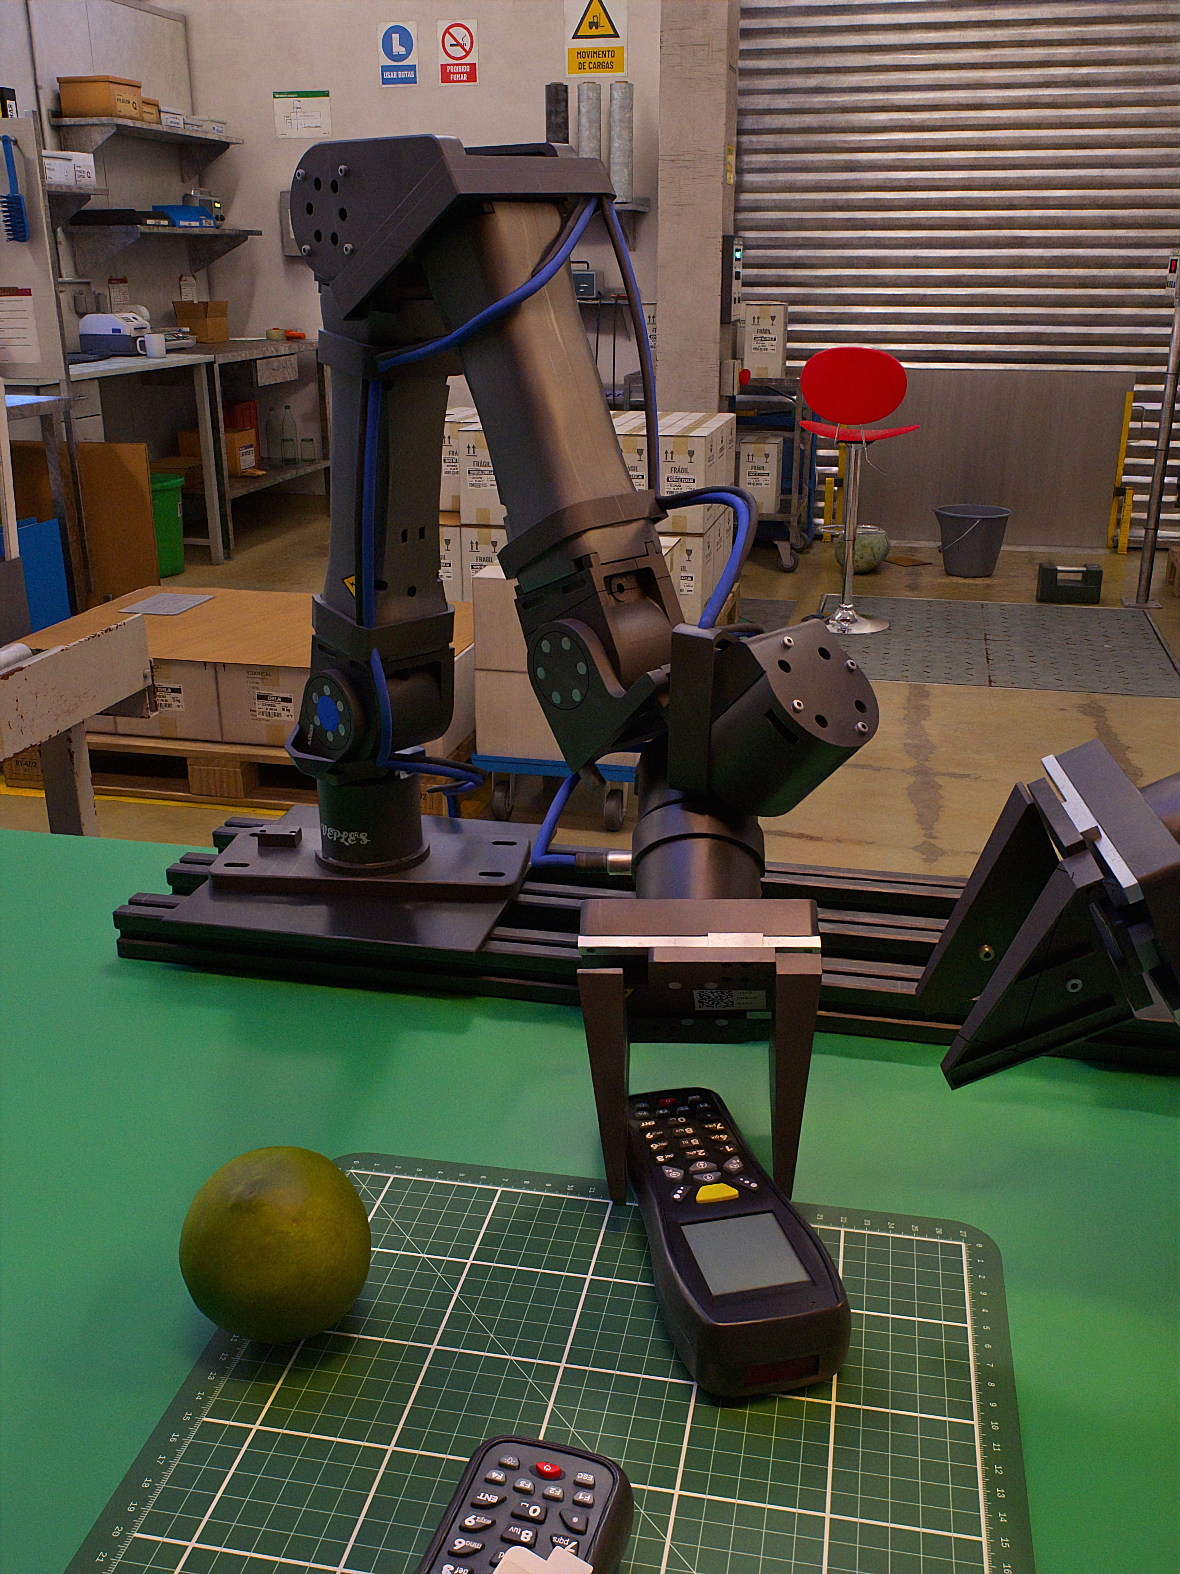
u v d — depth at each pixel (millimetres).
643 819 646
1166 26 6057
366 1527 464
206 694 3551
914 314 6633
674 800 642
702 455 4483
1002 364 6618
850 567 5263
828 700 601
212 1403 514
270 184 7161
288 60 6937
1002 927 565
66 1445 500
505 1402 515
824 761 598
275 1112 695
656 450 687
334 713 800
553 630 657
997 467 6658
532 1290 571
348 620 772
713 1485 480
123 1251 598
